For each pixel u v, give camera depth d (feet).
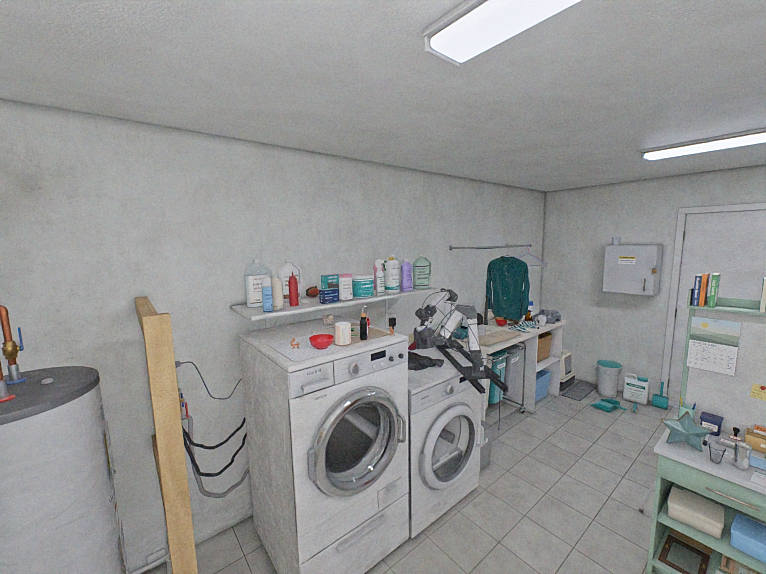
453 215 10.672
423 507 6.713
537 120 5.656
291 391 4.602
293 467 4.761
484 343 9.404
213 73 3.916
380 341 5.653
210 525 6.787
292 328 6.596
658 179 11.384
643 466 8.699
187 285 6.118
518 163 8.874
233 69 3.833
